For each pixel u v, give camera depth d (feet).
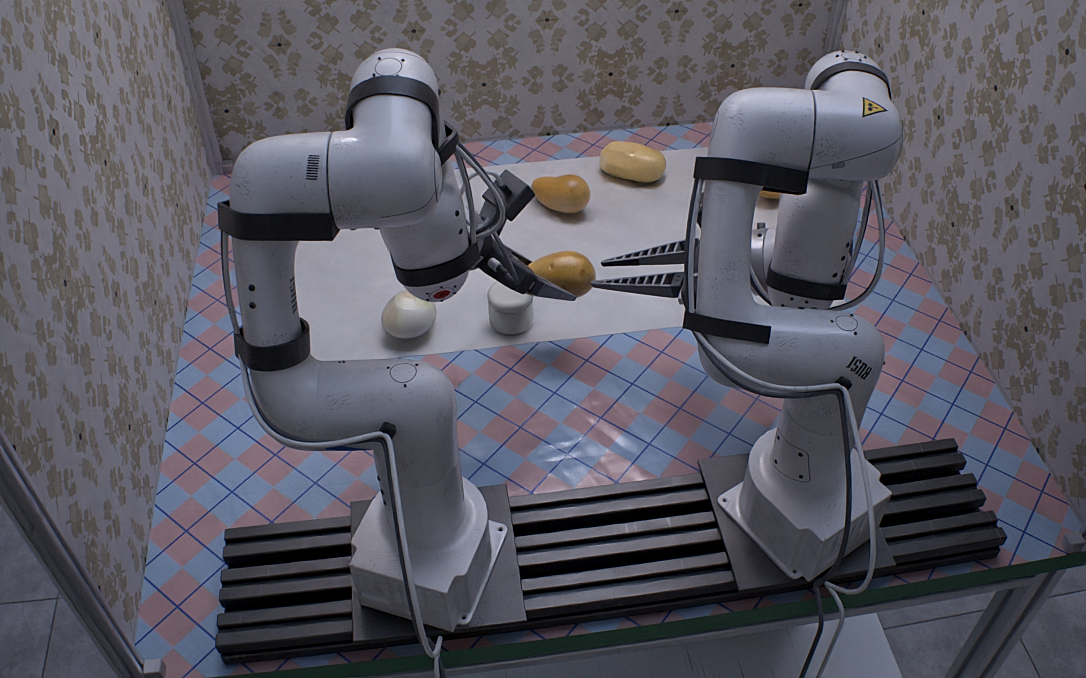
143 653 3.303
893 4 4.671
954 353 4.300
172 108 4.640
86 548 3.011
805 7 5.248
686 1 5.137
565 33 5.177
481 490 3.619
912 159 4.697
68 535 2.880
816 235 3.199
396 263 3.125
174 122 4.659
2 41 2.722
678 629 3.433
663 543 3.461
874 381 2.907
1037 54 3.568
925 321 4.453
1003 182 3.922
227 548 3.465
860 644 5.477
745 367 2.882
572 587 3.355
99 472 3.210
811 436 3.059
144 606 3.440
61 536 2.684
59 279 3.033
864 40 5.049
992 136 3.960
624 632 3.391
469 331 4.448
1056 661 6.147
